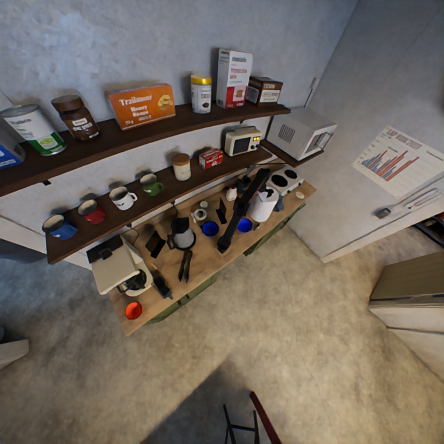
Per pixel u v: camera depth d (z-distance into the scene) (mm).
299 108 1119
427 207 912
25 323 1232
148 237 1056
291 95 1009
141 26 352
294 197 1469
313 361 1376
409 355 1452
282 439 1028
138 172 729
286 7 526
